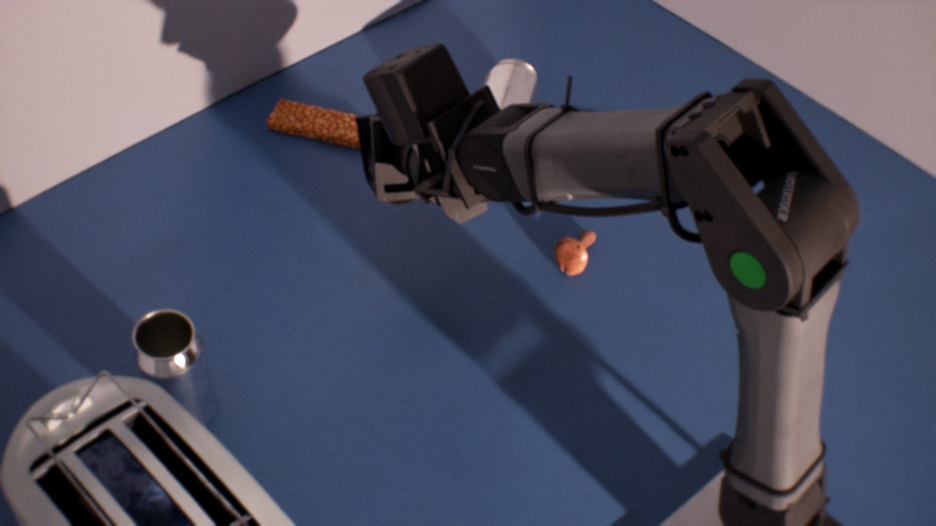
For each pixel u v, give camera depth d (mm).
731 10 1492
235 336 1184
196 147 1386
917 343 1171
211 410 1093
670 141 721
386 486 1059
